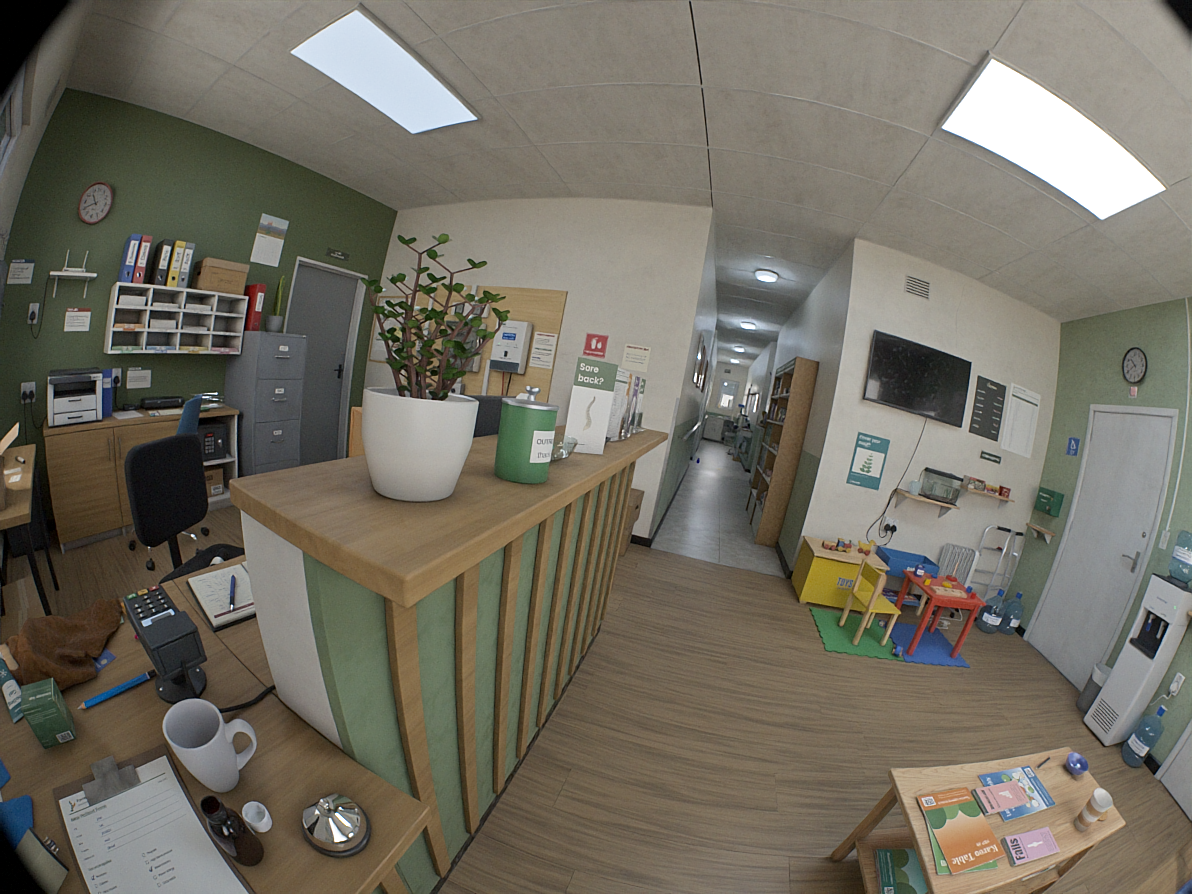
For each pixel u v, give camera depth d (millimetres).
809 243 3049
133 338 1356
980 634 2293
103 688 196
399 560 293
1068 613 1722
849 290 2754
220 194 1643
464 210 3391
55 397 698
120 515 1233
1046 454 2385
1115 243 899
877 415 2817
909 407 2677
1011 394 2444
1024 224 1391
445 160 2494
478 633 685
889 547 2912
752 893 686
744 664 1917
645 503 3358
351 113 1665
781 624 2381
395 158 2394
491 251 3382
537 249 3280
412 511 397
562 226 3199
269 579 349
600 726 1378
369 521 346
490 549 401
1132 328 1246
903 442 2786
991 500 2613
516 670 916
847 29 794
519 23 1083
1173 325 802
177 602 455
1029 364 2351
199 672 351
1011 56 464
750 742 1358
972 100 801
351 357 3660
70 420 828
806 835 887
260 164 1851
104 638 257
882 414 2805
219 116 1173
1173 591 652
